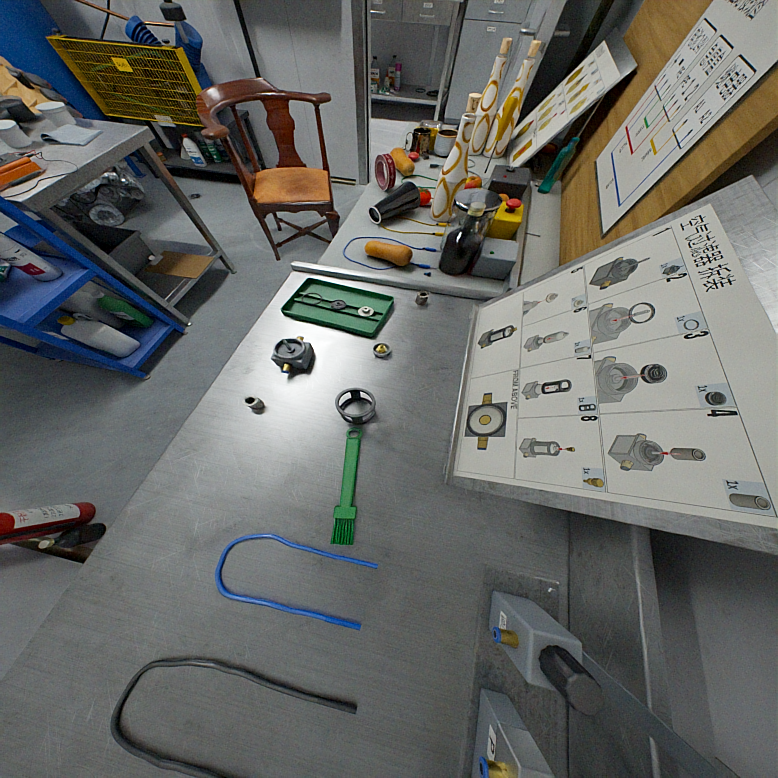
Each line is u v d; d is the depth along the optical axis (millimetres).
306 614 317
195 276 1453
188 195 2150
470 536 362
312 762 268
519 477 309
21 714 280
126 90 1687
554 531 367
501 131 778
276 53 1614
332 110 1823
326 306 535
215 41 1619
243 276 1735
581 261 388
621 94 692
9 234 1462
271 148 2140
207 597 327
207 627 314
